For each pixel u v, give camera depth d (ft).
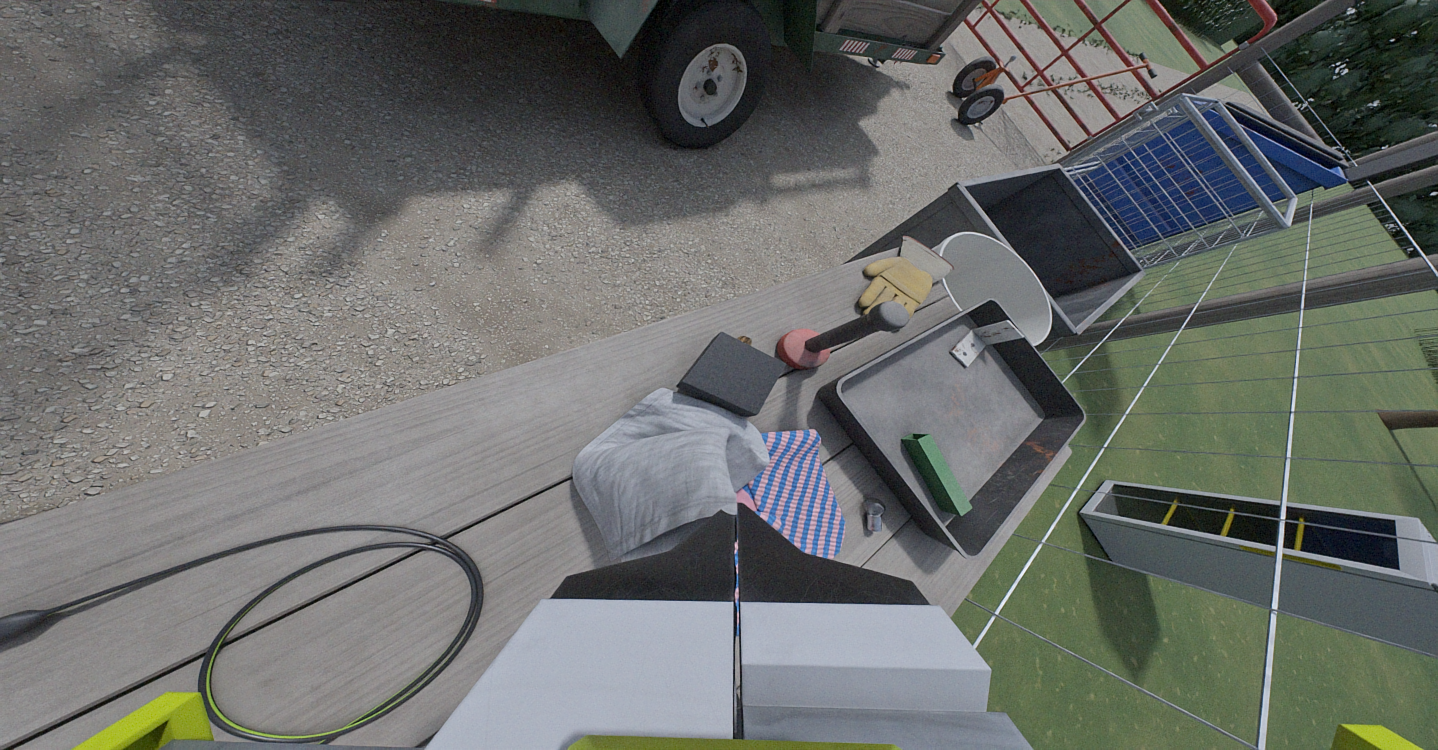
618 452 0.690
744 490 0.990
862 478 1.170
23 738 0.491
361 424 0.727
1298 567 4.023
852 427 1.118
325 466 0.687
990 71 8.835
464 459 0.775
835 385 1.057
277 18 3.452
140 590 0.562
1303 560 3.973
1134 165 6.413
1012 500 1.220
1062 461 1.641
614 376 0.958
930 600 1.127
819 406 1.197
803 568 0.222
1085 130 9.759
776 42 4.451
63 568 0.541
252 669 0.581
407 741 0.620
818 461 1.108
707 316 1.133
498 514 0.778
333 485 0.683
